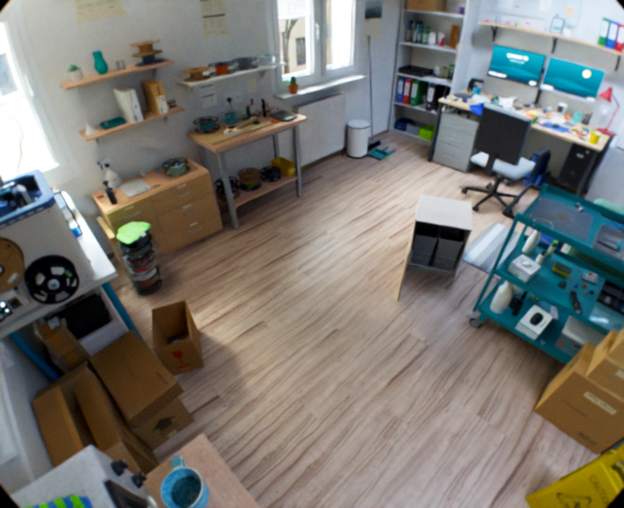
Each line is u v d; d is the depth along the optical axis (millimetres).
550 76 2973
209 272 2553
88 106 2059
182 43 2277
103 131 2053
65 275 1305
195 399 1791
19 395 1225
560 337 1825
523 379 1827
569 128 2867
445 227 2443
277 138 3194
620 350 1212
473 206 3101
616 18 2346
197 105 2596
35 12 1569
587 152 2687
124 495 531
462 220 2259
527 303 2030
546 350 1749
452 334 2086
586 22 2591
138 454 1289
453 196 3323
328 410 1741
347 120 3918
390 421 1687
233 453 1577
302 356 1992
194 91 2522
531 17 2924
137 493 617
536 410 1660
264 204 3267
